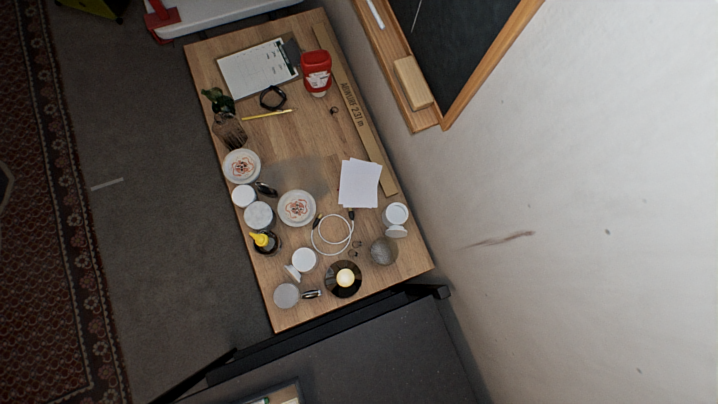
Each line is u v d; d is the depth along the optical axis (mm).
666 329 348
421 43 611
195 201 1825
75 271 1704
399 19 661
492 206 590
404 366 915
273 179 1014
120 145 1873
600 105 331
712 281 289
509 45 410
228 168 953
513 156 487
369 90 1045
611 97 318
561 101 374
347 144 1053
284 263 959
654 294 347
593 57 321
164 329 1672
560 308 506
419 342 931
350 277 664
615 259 379
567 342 519
